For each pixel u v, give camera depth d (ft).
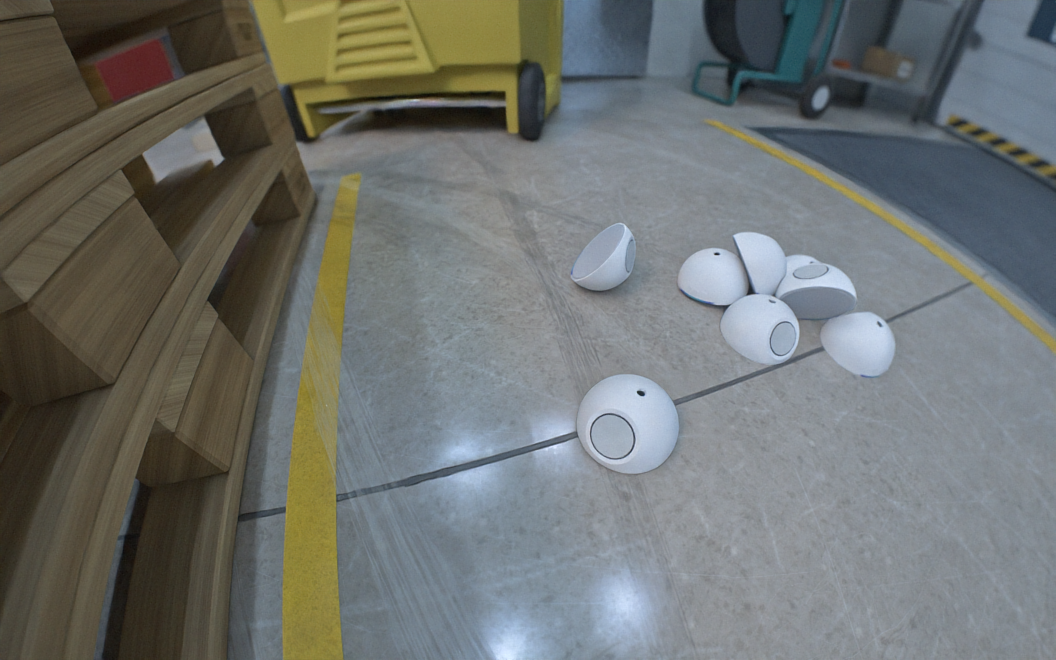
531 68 2.594
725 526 0.897
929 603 0.656
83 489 0.465
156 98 0.813
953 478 0.883
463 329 1.457
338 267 1.797
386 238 1.979
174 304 0.849
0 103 0.338
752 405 1.161
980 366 1.196
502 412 1.185
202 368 0.940
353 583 0.827
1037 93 3.542
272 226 2.037
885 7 5.008
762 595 0.763
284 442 1.112
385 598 0.805
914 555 0.753
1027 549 0.661
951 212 2.374
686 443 1.080
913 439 1.006
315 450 1.090
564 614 0.779
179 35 1.237
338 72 2.698
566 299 1.566
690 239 1.895
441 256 1.827
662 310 1.503
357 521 0.941
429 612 0.785
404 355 1.369
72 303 0.520
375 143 3.286
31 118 0.410
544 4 2.935
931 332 1.361
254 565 0.839
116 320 0.635
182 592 0.711
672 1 5.083
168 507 0.866
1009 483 0.822
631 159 2.745
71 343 0.510
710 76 6.245
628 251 1.402
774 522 0.888
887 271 1.703
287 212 2.045
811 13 3.471
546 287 1.627
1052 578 0.573
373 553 0.882
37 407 0.559
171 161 3.911
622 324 1.451
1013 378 1.128
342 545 0.893
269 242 1.898
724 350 1.338
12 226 0.390
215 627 0.674
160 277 0.805
